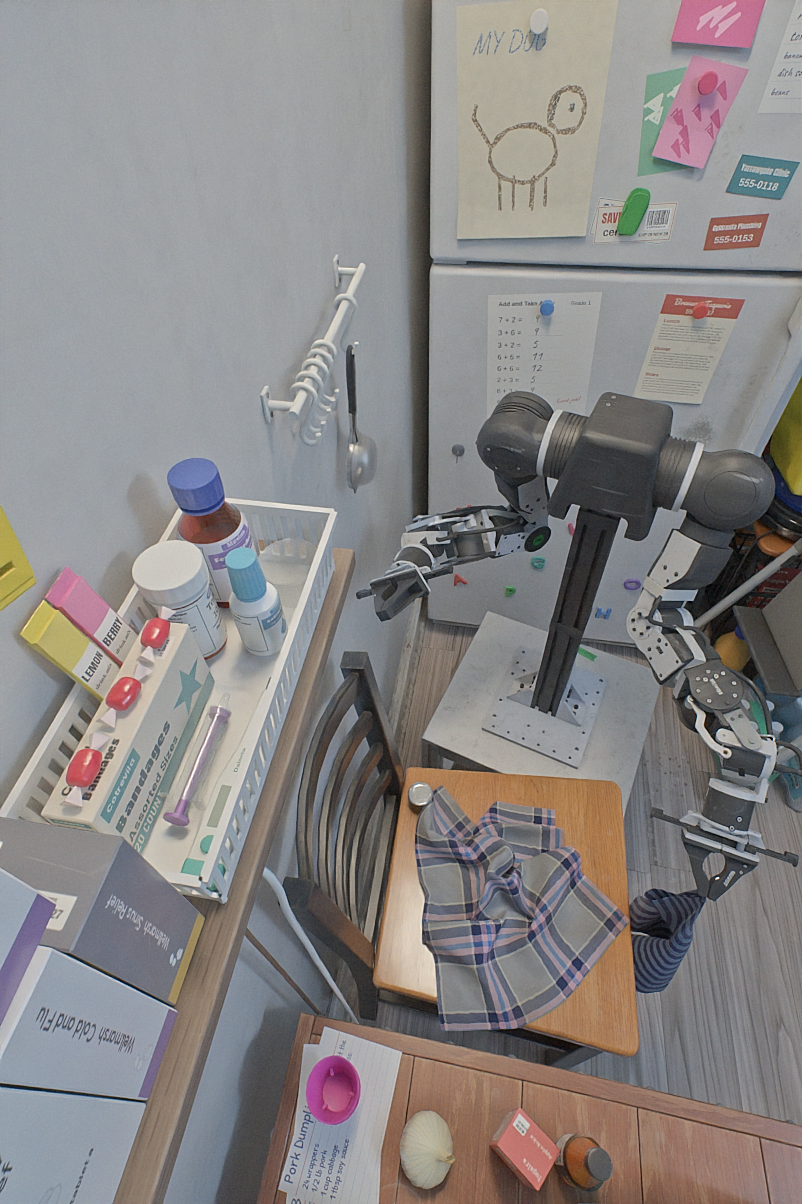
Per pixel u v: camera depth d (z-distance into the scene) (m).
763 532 1.768
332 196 0.765
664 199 1.099
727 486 0.844
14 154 0.299
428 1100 0.774
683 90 0.990
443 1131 0.728
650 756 1.895
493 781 1.220
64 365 0.344
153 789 0.355
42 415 0.332
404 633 1.955
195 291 0.472
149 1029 0.280
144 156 0.395
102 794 0.308
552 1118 0.760
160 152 0.411
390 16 0.941
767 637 1.656
